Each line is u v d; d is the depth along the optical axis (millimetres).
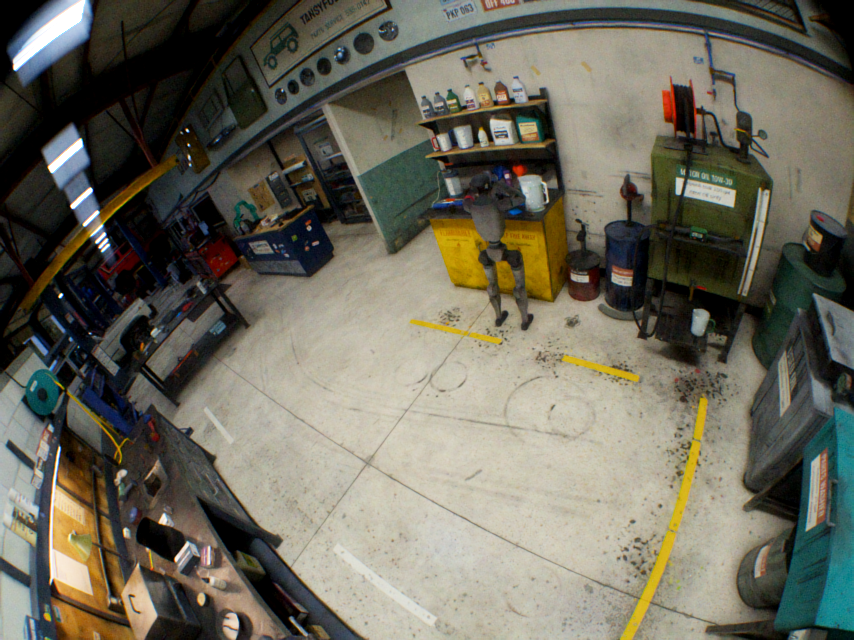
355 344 3330
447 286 3505
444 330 3055
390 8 1542
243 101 3005
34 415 1180
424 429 2430
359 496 2224
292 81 2574
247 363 3844
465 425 2350
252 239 4871
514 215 2264
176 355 5095
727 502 1426
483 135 2214
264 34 1996
